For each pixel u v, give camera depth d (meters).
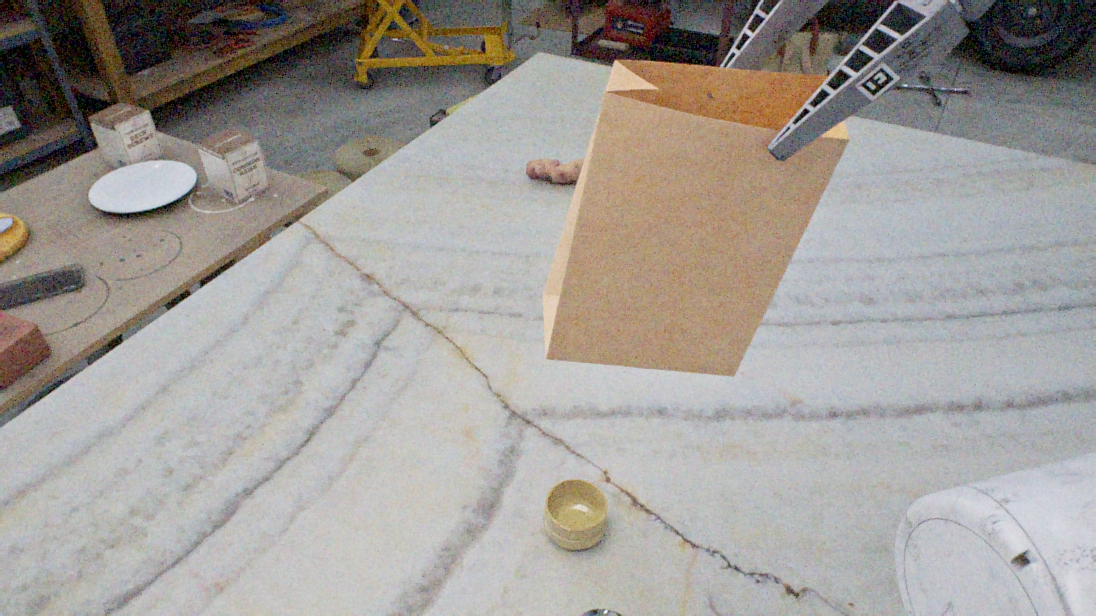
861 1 4.781
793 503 0.827
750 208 0.473
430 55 3.648
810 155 0.447
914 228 1.250
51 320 1.220
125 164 1.582
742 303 0.532
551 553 0.778
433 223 1.256
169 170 1.576
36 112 3.194
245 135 1.489
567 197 1.322
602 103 0.432
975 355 1.012
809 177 0.459
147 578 0.754
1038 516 0.472
